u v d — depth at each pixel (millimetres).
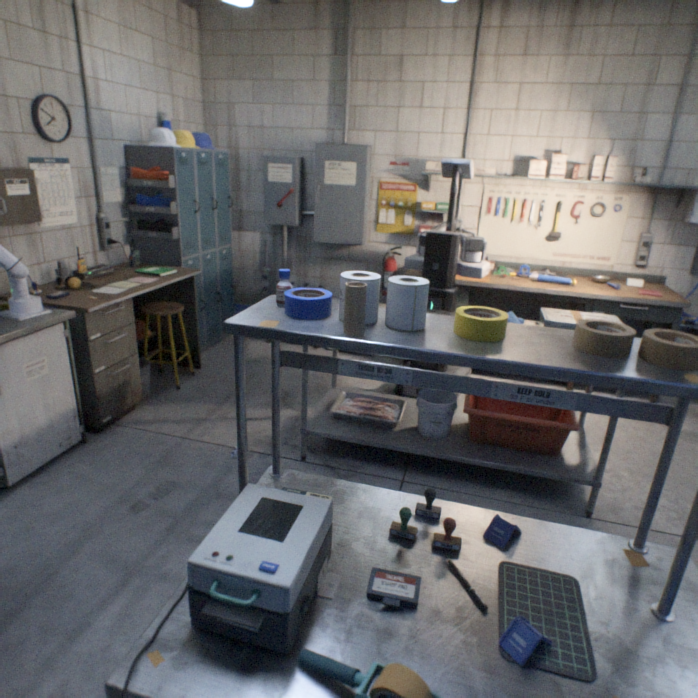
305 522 1065
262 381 4235
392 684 821
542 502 2872
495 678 939
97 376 3177
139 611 2070
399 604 1065
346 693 899
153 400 3822
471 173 3521
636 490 3024
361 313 1055
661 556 1260
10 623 1991
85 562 2301
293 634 966
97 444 3220
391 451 3304
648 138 4126
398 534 1275
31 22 3122
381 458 3221
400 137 4622
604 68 4050
